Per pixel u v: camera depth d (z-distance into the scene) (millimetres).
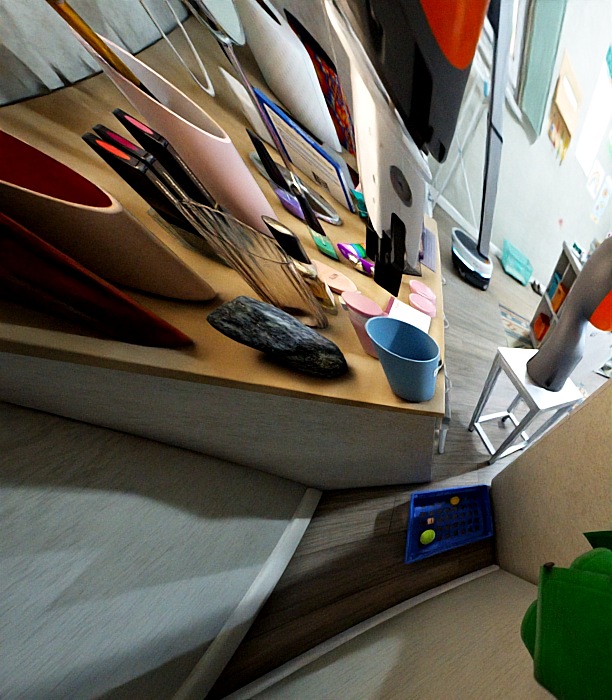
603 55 2644
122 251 306
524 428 840
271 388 330
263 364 338
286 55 657
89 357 288
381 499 894
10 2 426
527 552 686
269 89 694
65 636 411
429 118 251
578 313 618
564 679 177
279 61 660
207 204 405
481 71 2238
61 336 286
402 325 361
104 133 343
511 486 845
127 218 303
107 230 297
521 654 361
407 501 937
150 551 449
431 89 240
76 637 419
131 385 322
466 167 2838
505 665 349
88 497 389
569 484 496
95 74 471
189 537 487
